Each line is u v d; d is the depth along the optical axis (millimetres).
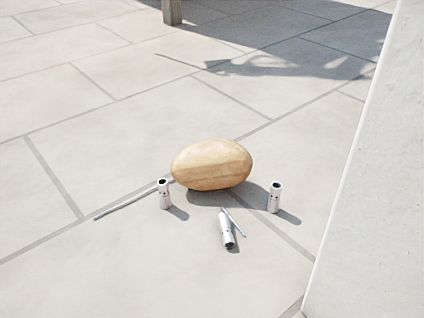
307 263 538
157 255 555
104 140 805
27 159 756
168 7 1367
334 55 1152
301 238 575
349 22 1403
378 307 348
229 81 1023
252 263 540
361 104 904
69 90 1002
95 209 636
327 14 1490
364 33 1303
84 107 925
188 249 563
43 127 853
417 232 276
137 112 899
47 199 659
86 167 730
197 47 1235
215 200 647
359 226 322
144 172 714
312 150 758
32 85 1032
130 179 698
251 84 1005
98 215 617
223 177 618
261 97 945
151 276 526
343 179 314
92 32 1382
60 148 785
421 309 306
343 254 356
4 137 823
